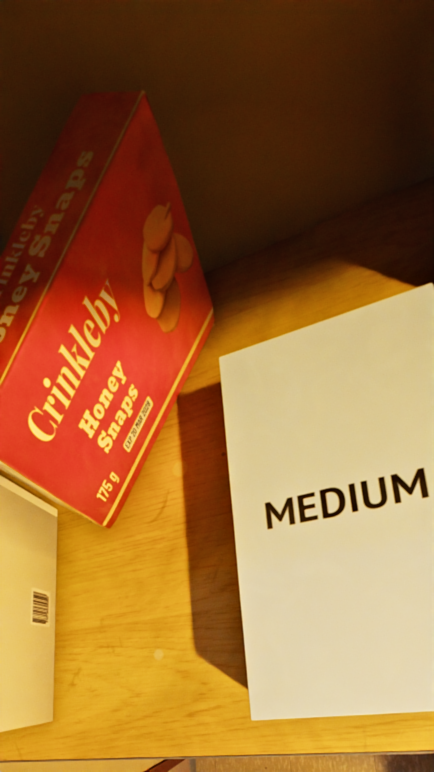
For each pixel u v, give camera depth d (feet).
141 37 0.577
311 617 0.499
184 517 0.822
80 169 0.538
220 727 0.735
